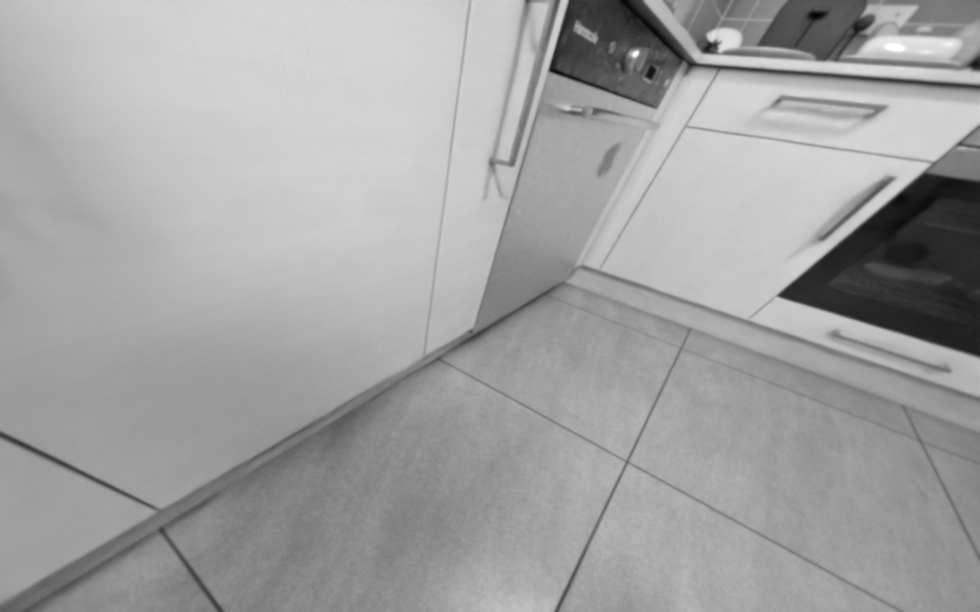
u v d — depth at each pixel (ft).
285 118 0.812
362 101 0.925
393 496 1.874
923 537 2.094
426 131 1.149
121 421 0.973
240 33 0.664
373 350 1.765
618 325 3.825
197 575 1.476
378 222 1.241
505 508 1.901
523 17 1.159
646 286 4.035
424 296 1.815
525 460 2.180
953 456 2.743
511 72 1.277
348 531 1.698
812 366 3.515
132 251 0.749
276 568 1.532
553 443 2.323
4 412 0.755
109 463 1.026
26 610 1.316
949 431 3.008
